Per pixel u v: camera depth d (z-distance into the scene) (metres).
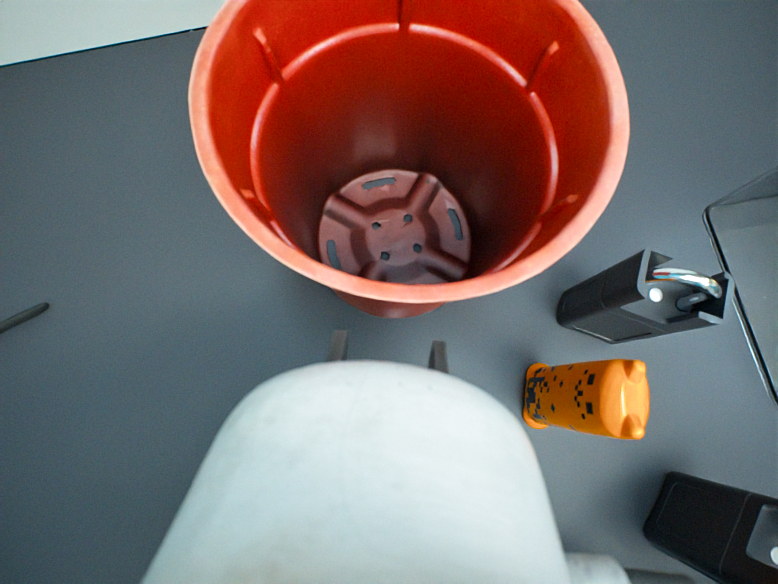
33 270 0.284
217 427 0.267
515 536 0.065
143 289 0.286
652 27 0.375
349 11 0.196
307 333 0.286
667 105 0.355
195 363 0.276
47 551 0.244
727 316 0.208
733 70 0.370
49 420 0.261
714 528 0.226
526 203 0.215
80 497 0.252
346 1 0.191
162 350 0.277
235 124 0.170
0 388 0.264
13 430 0.259
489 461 0.074
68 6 0.295
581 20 0.166
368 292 0.133
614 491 0.275
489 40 0.204
